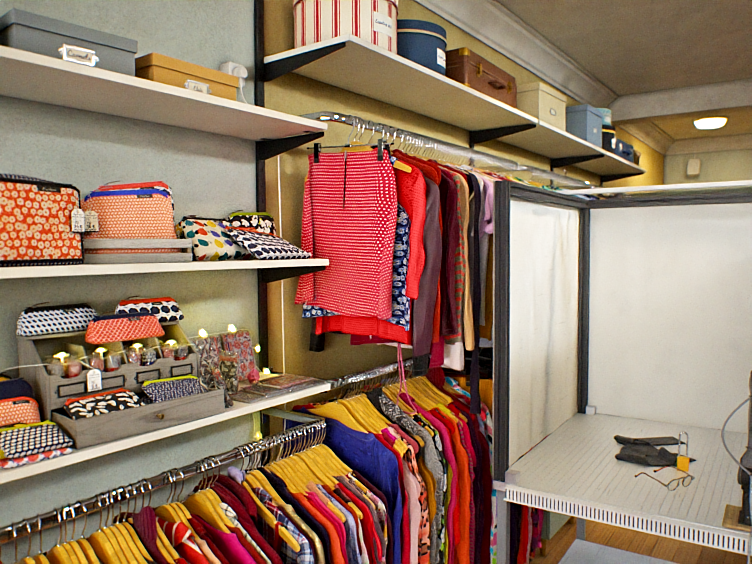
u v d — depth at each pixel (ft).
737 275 8.148
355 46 5.948
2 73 3.808
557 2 10.107
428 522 6.064
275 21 6.637
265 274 6.480
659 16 10.677
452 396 7.273
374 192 6.077
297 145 6.122
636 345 8.942
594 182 16.286
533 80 12.660
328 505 5.274
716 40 11.887
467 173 7.111
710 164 22.821
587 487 6.404
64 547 3.905
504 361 6.519
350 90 7.614
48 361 4.418
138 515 4.231
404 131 7.040
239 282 6.322
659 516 5.683
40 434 3.887
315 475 5.606
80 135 4.902
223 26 6.058
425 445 6.318
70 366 4.352
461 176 6.689
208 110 4.964
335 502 5.298
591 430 8.425
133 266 4.210
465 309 6.708
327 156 6.437
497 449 6.611
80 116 4.896
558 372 8.532
